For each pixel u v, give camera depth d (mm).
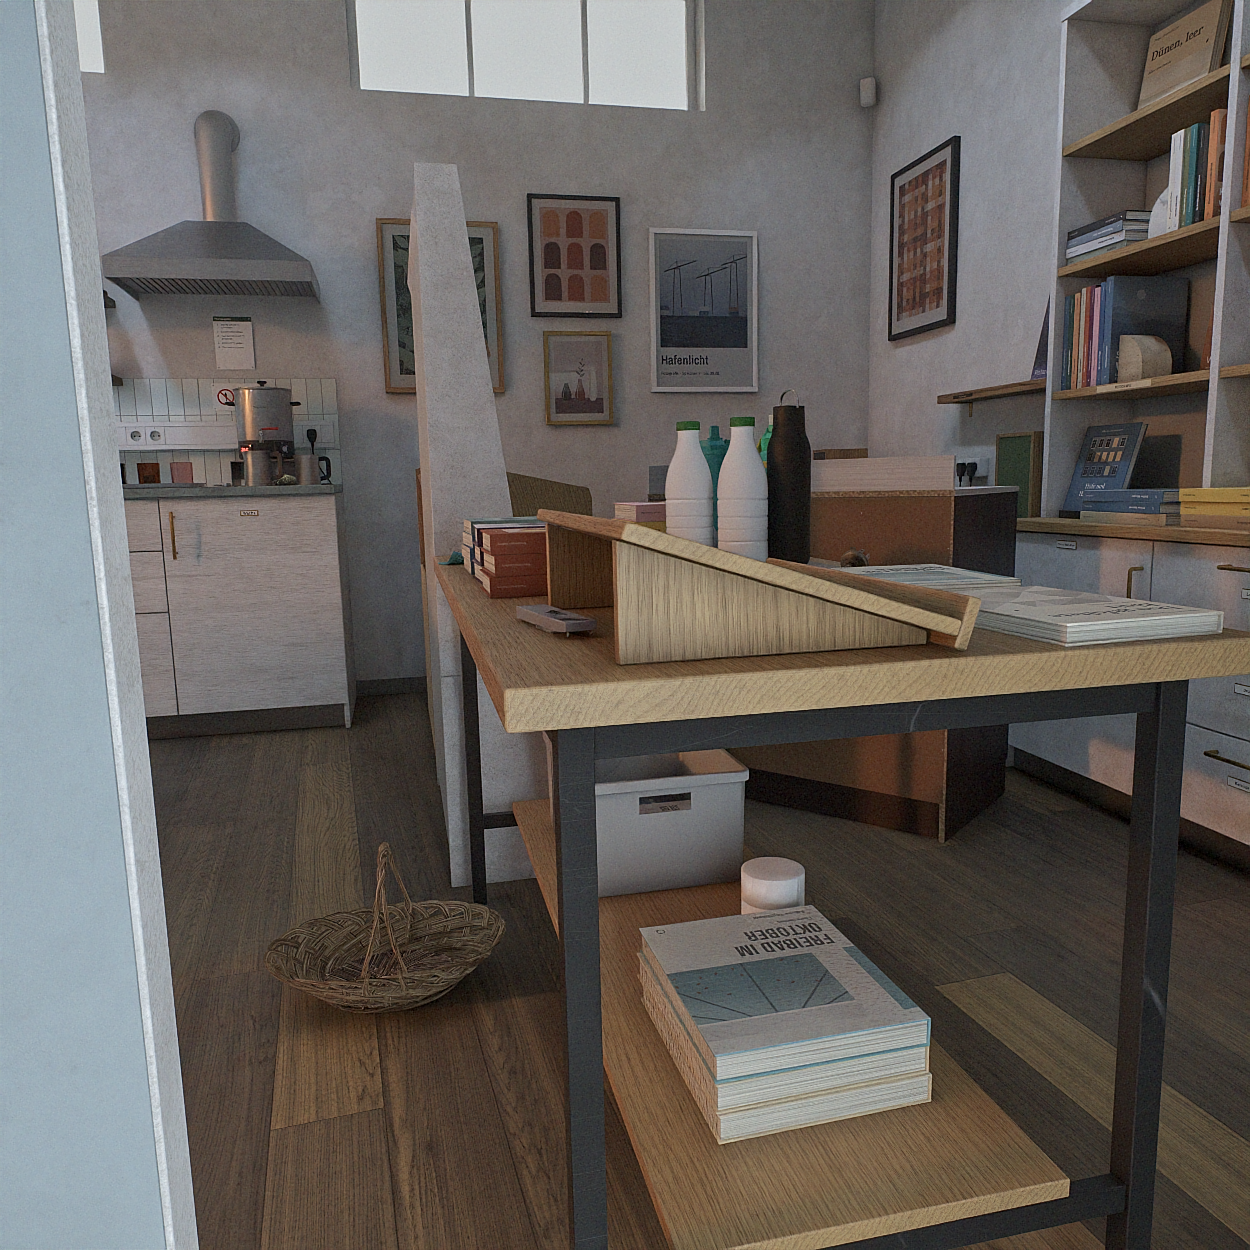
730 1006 1091
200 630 3506
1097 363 2708
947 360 3924
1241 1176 1251
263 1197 1255
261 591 3533
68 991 498
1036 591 1041
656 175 4222
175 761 3292
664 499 2793
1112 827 2484
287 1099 1455
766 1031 1040
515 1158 1316
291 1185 1275
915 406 4184
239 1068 1536
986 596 1009
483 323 4128
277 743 3495
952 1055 1526
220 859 2408
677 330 4318
